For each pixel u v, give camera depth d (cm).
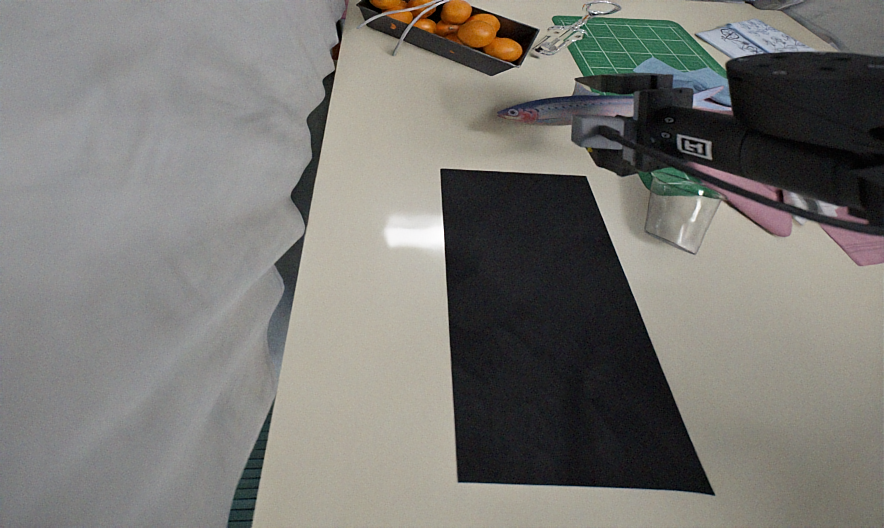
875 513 22.2
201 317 12.7
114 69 8.6
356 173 37.3
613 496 22.0
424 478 22.1
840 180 16.3
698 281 31.5
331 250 31.6
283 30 22.8
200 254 14.7
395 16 48.3
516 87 48.4
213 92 14.6
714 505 22.0
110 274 10.0
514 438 23.6
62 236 8.2
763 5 67.4
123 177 9.3
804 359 27.8
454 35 47.6
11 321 7.1
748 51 56.9
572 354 27.1
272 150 22.5
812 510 22.1
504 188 37.0
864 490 22.9
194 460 15.5
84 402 7.6
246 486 64.1
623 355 27.3
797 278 32.3
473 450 23.1
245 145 17.5
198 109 12.8
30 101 6.3
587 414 24.7
